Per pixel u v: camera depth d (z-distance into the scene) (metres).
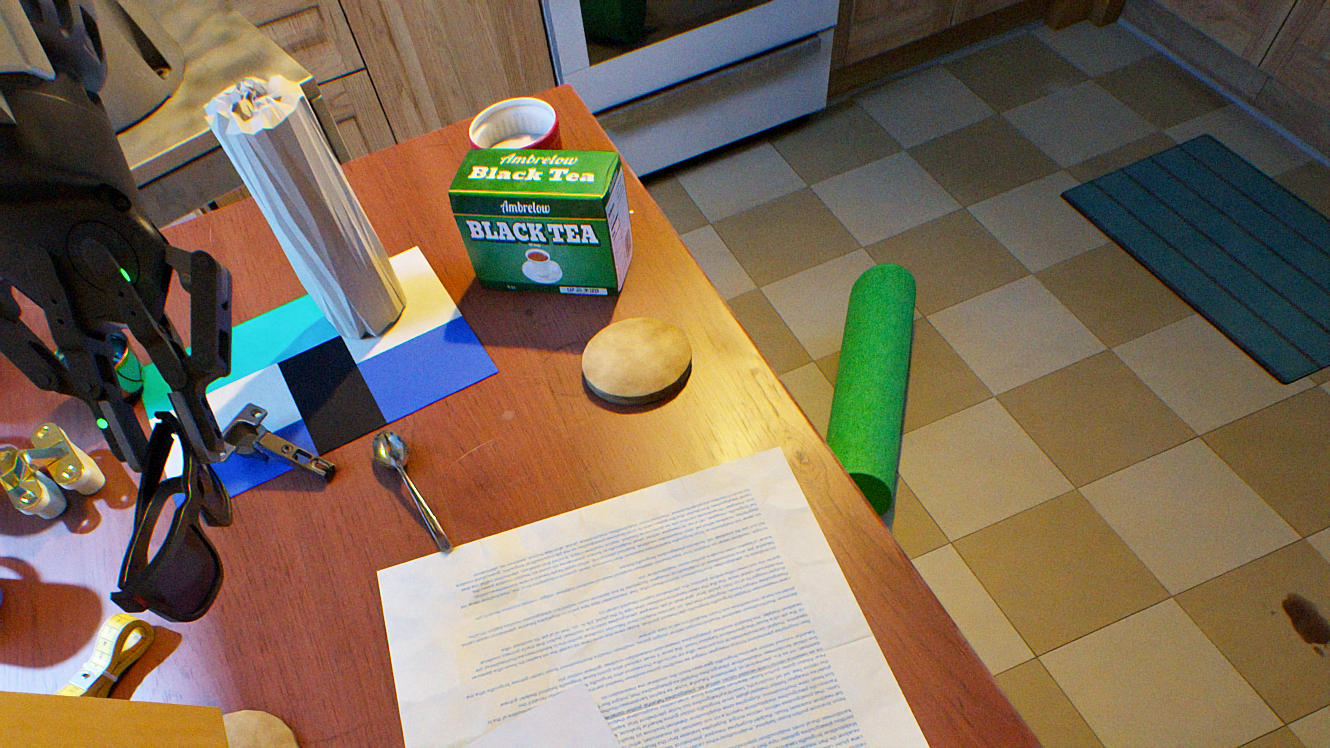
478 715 0.437
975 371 1.481
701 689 0.429
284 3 1.290
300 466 0.518
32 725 0.197
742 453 0.498
